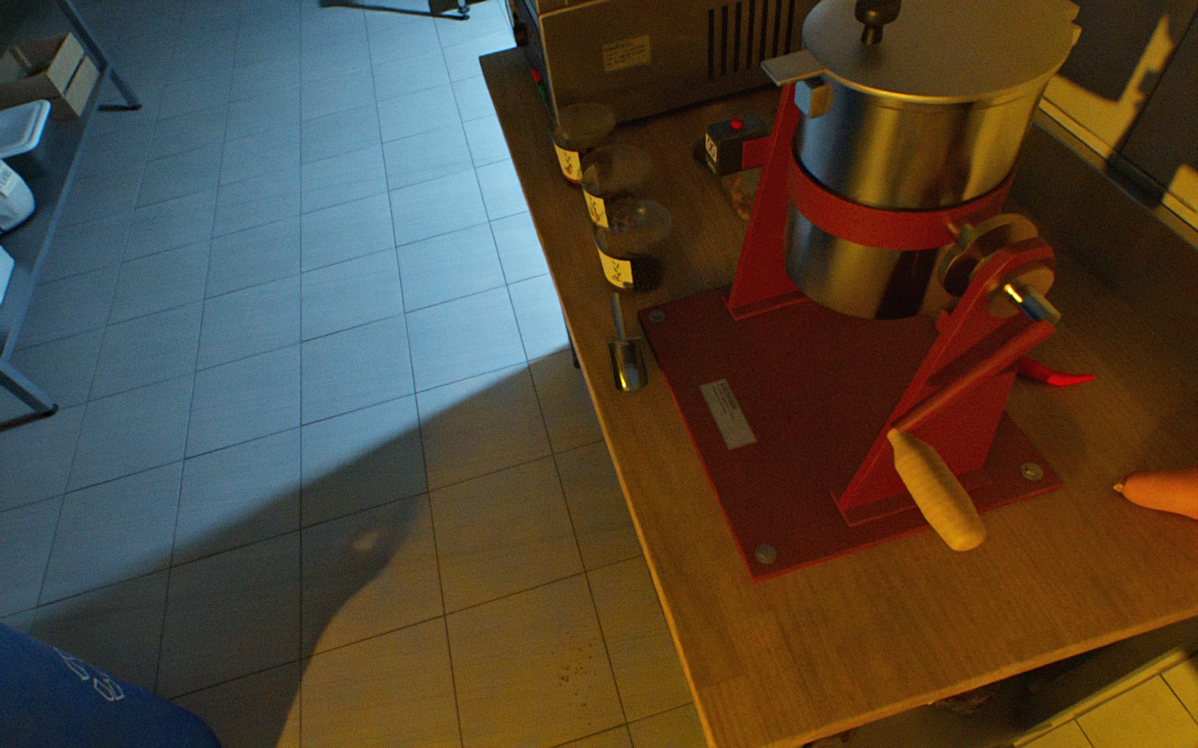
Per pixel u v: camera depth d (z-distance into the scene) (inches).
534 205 38.73
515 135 43.17
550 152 41.60
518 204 96.31
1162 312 27.94
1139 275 28.50
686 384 29.45
